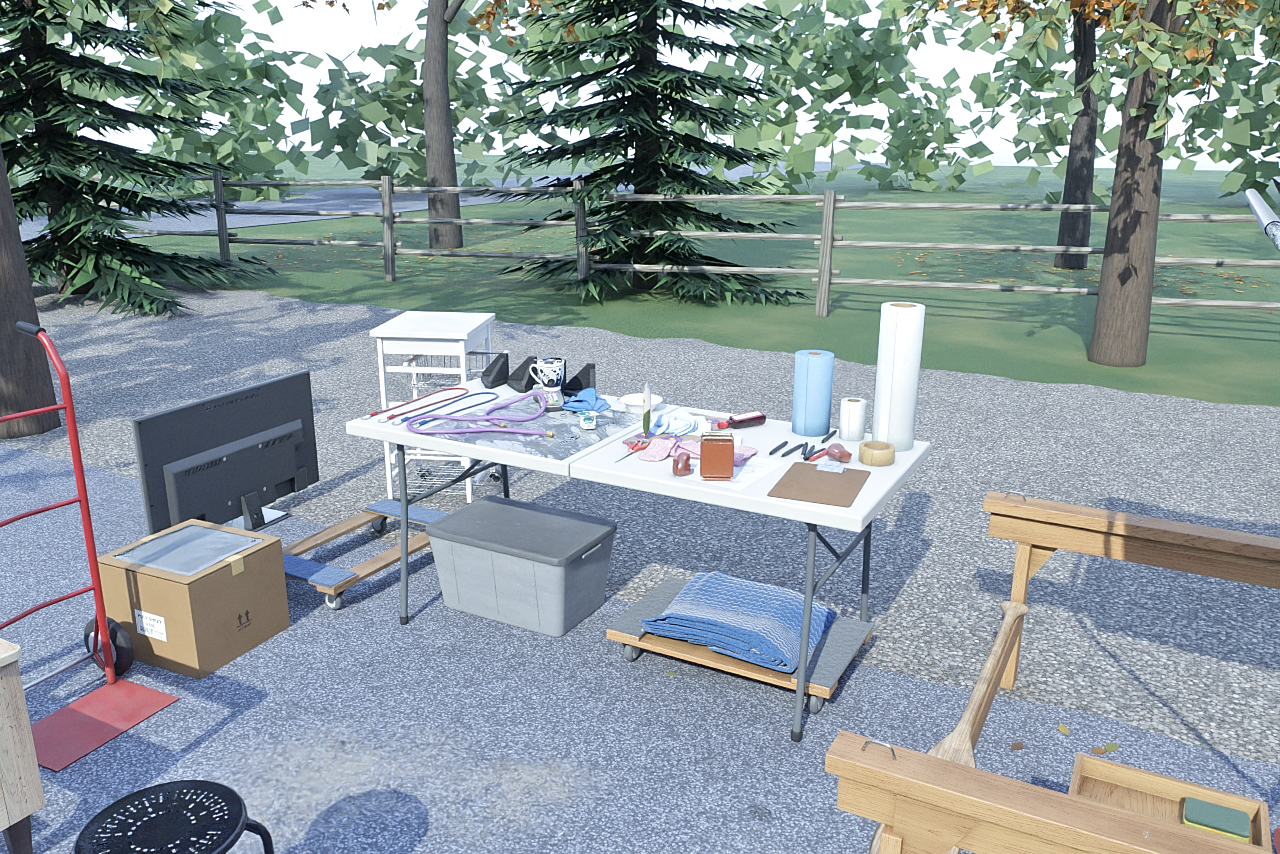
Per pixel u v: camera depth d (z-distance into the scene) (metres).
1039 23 6.160
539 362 3.584
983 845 1.741
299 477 4.680
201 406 4.149
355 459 5.382
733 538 4.377
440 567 3.656
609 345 8.275
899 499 4.856
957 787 1.726
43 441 5.648
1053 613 3.715
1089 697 3.164
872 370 7.477
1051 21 6.171
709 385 7.001
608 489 4.961
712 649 3.120
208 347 8.086
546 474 5.170
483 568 3.550
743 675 3.083
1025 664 3.357
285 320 9.241
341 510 4.663
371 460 5.368
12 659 2.268
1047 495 4.925
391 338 4.434
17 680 2.298
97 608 3.096
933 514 4.669
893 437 3.133
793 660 3.063
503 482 4.023
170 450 4.036
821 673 3.025
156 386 6.862
